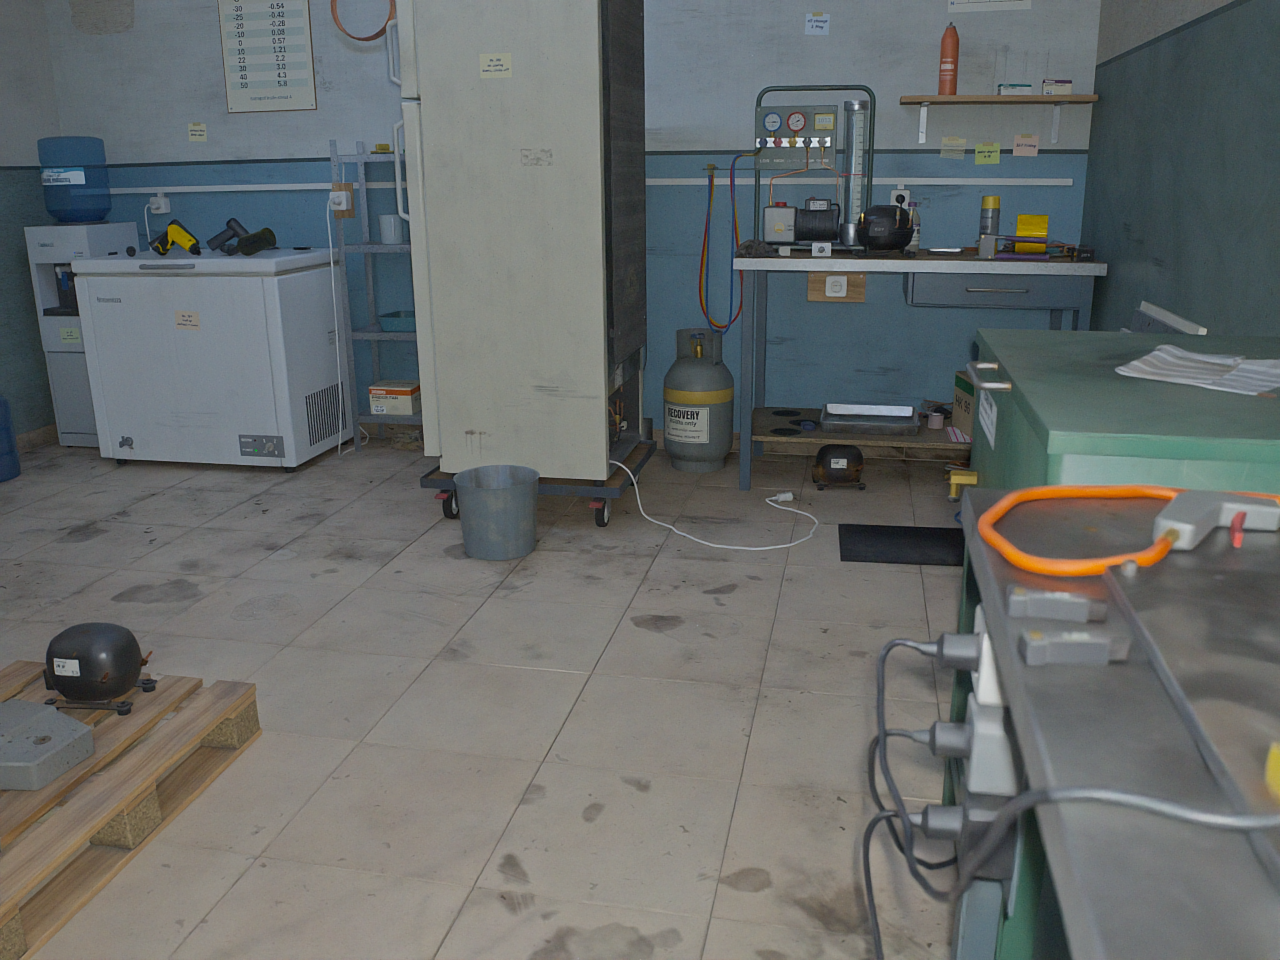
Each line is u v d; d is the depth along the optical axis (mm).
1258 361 1291
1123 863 439
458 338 3398
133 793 1804
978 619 918
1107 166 3555
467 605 2902
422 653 2610
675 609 2865
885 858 1807
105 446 4314
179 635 2718
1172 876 429
